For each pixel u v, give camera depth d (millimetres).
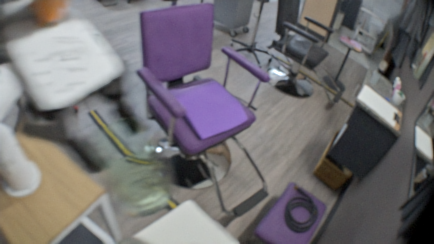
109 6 3777
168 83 1509
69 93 207
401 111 998
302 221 1023
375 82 1212
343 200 1220
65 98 203
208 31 1408
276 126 1935
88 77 228
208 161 1250
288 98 2244
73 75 217
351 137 1121
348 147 1152
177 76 1445
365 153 1062
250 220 1296
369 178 989
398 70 1688
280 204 1128
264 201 1399
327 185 1479
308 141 1818
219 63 2613
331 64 2949
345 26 4611
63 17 235
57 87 201
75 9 3654
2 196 525
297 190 1194
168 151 1634
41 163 637
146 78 1147
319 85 2488
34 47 199
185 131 1205
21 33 195
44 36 210
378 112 961
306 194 1141
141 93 2128
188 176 1503
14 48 189
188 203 564
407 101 980
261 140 1807
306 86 2397
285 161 1655
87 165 212
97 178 1453
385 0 3653
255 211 1344
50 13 203
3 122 1699
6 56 196
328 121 2025
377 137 978
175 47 1335
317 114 2092
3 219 474
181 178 1492
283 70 2587
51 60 206
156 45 1268
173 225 516
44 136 194
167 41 1291
